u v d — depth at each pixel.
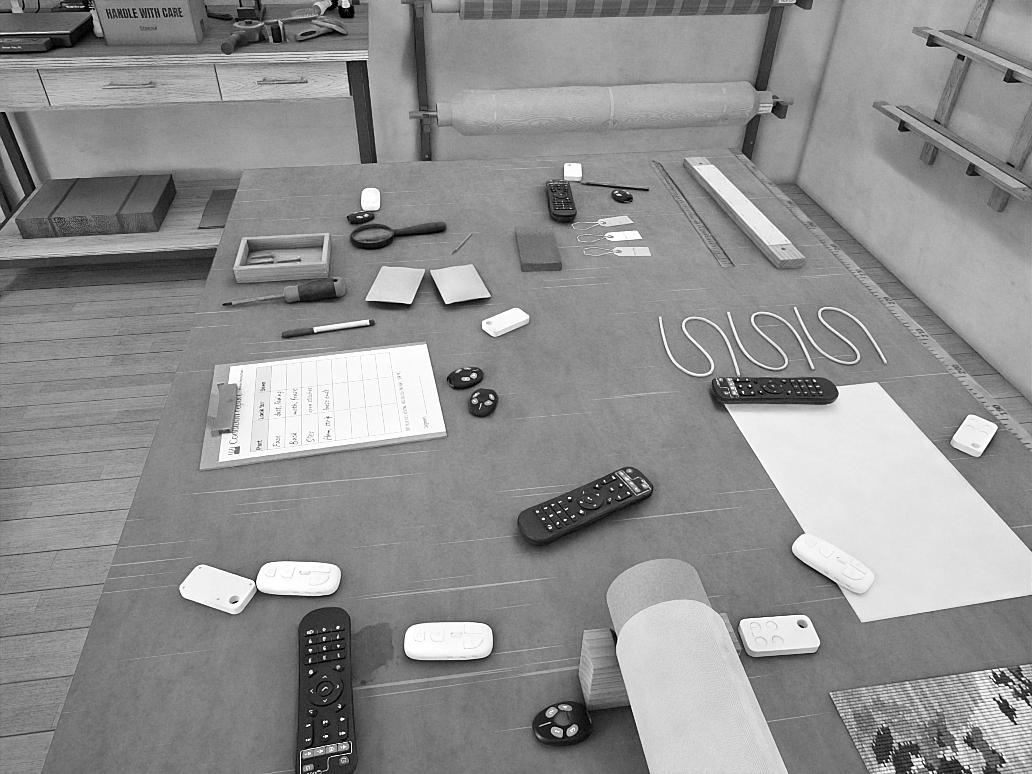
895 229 3.162
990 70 2.589
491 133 3.252
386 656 0.761
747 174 1.745
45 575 1.922
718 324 1.248
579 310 1.276
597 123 3.265
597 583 0.835
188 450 0.994
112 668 0.747
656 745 0.576
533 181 1.697
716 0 3.032
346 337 1.203
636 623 0.643
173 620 0.791
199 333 1.207
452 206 1.589
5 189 3.371
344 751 0.665
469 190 1.654
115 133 3.294
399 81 3.335
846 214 3.505
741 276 1.374
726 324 1.248
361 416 1.047
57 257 2.876
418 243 1.457
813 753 0.690
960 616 0.808
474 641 0.757
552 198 1.581
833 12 3.428
